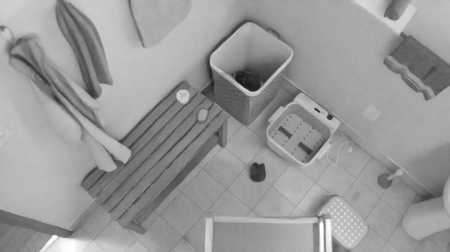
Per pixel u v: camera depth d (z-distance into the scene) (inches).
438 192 81.97
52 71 40.74
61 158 61.34
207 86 95.10
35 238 84.66
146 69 65.62
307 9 69.42
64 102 41.28
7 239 84.36
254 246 52.19
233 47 84.98
